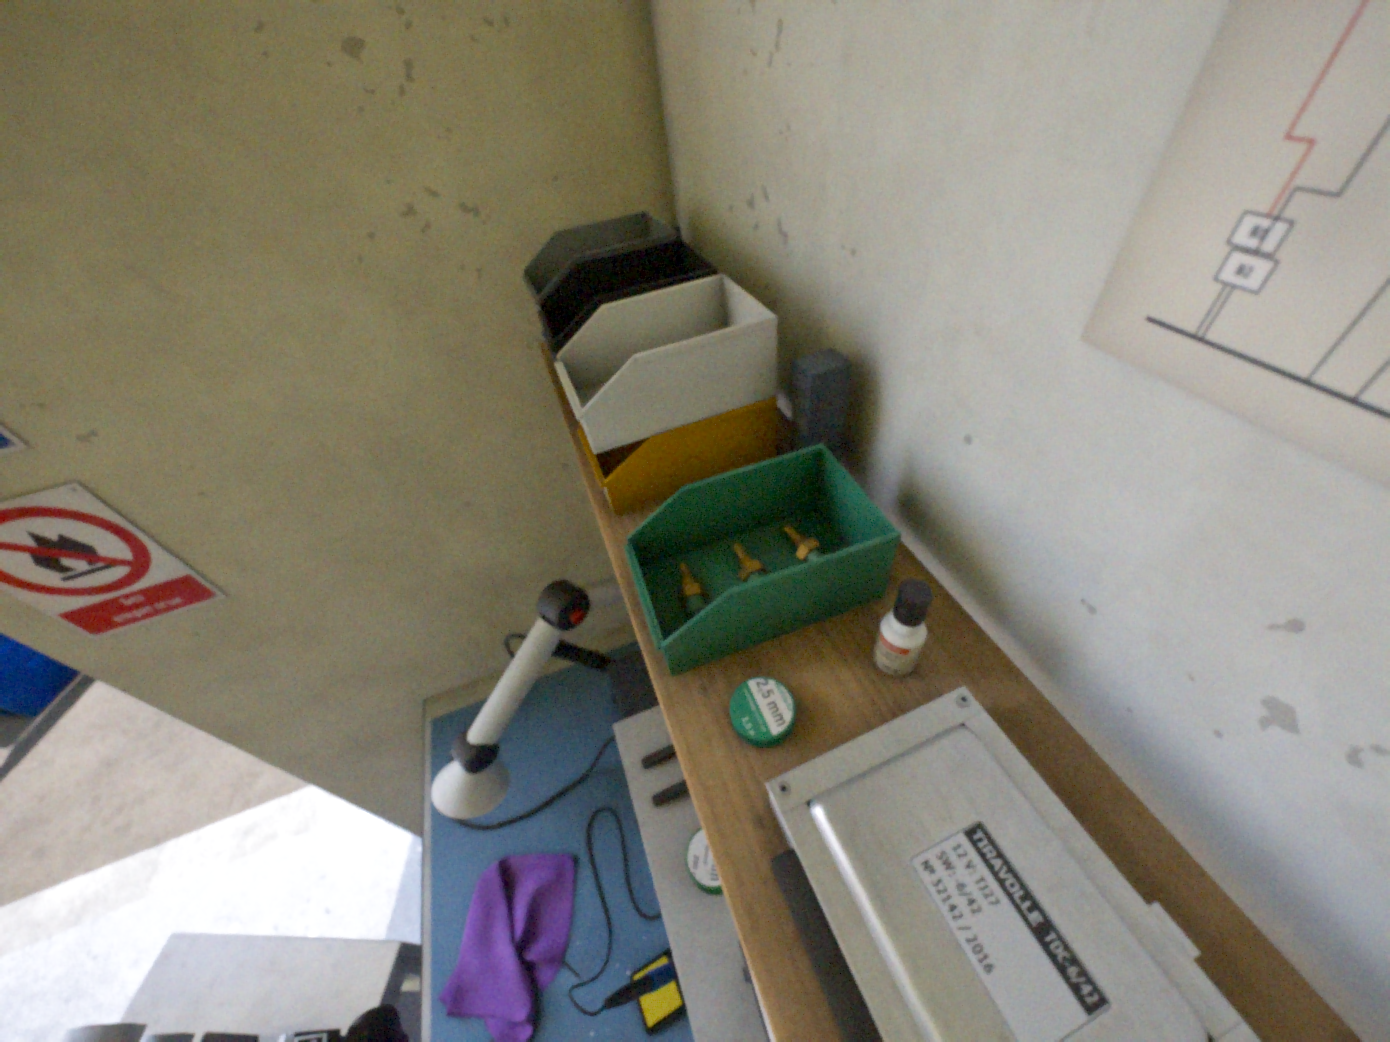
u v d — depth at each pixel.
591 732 1.087
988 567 0.370
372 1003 0.799
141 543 0.779
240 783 1.954
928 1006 0.213
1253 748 0.239
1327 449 0.180
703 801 0.305
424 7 0.537
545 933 0.854
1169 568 0.248
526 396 0.853
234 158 0.558
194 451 0.727
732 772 0.315
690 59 0.547
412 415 0.806
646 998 0.778
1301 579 0.201
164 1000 0.827
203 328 0.642
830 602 0.368
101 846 1.844
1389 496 0.171
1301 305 0.175
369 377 0.748
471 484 0.923
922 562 0.448
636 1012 0.779
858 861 0.250
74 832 1.888
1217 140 0.181
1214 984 0.232
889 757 0.290
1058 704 0.349
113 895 1.730
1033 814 0.256
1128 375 0.236
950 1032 0.207
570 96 0.626
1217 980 0.233
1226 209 0.185
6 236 0.535
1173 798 0.289
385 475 0.853
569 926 0.859
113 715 2.216
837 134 0.368
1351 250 0.160
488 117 0.611
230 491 0.780
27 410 0.632
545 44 0.589
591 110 0.642
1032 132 0.241
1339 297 0.166
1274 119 0.166
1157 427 0.232
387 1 0.526
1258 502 0.206
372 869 1.708
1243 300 0.188
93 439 0.675
